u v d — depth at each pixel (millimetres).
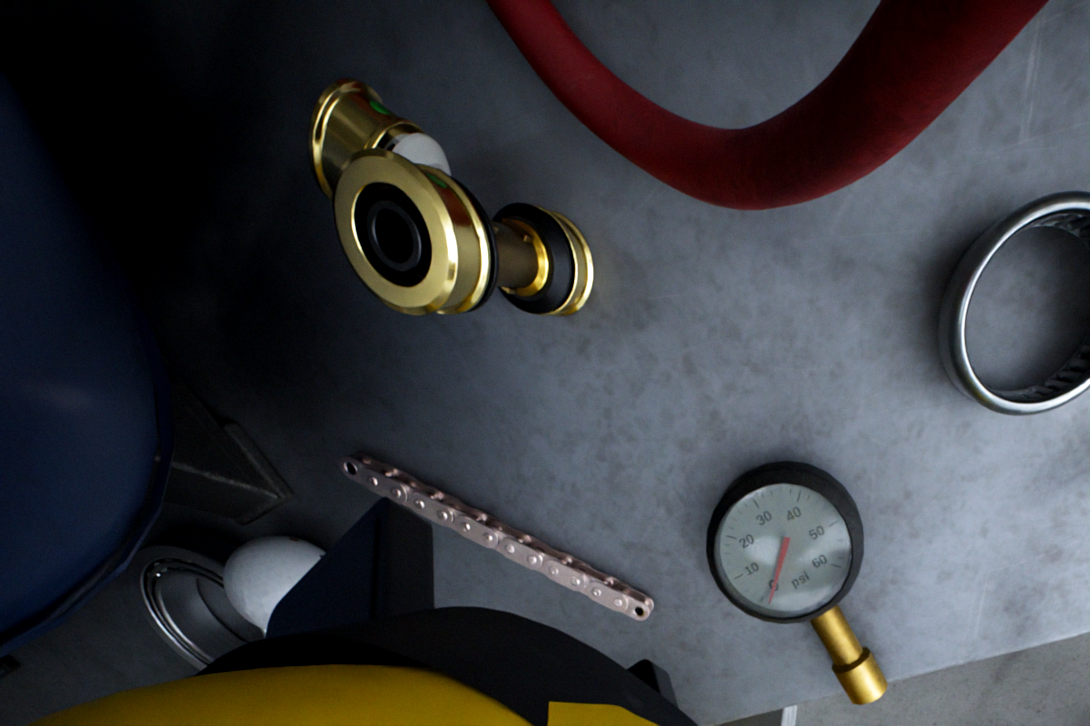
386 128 117
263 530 240
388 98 148
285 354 193
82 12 143
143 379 151
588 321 175
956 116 136
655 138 124
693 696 264
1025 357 165
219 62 147
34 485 117
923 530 202
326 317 184
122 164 164
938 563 208
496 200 159
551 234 146
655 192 154
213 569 232
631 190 154
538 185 156
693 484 203
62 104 156
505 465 208
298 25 140
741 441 192
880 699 1288
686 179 121
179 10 141
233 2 139
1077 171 139
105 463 135
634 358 180
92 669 313
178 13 141
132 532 250
